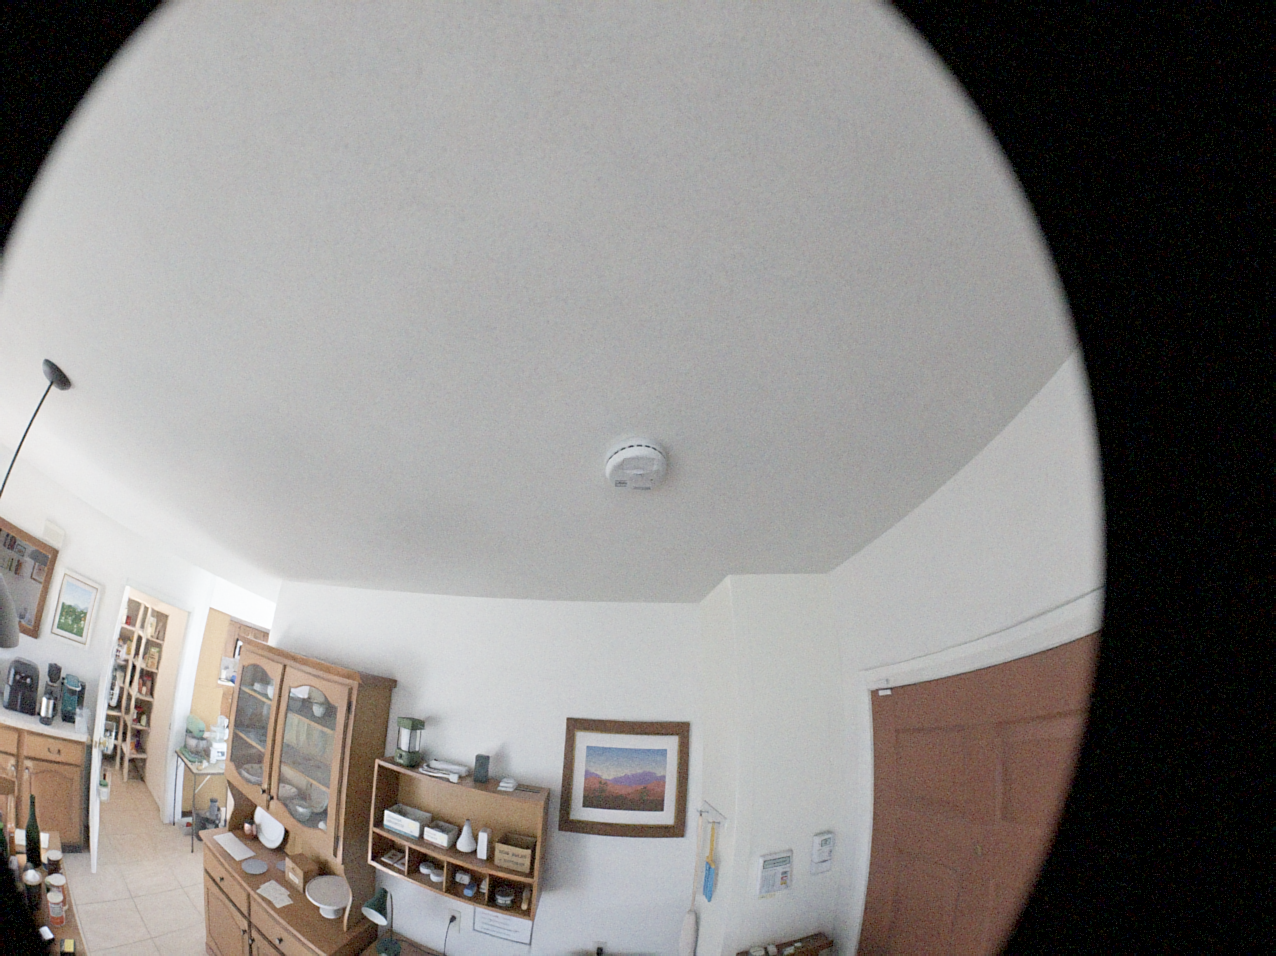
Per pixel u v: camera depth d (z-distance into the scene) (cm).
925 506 47.8
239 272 28.4
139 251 18.5
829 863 60.2
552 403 52.3
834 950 45.9
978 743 23.3
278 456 69.3
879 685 61.8
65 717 71.2
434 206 26.5
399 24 10.7
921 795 37.1
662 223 25.8
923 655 46.6
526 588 145.5
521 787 125.0
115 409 44.3
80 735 76.3
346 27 9.7
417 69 14.5
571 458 64.5
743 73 11.1
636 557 103.8
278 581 212.6
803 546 82.0
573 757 130.3
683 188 22.1
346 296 35.4
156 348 34.2
